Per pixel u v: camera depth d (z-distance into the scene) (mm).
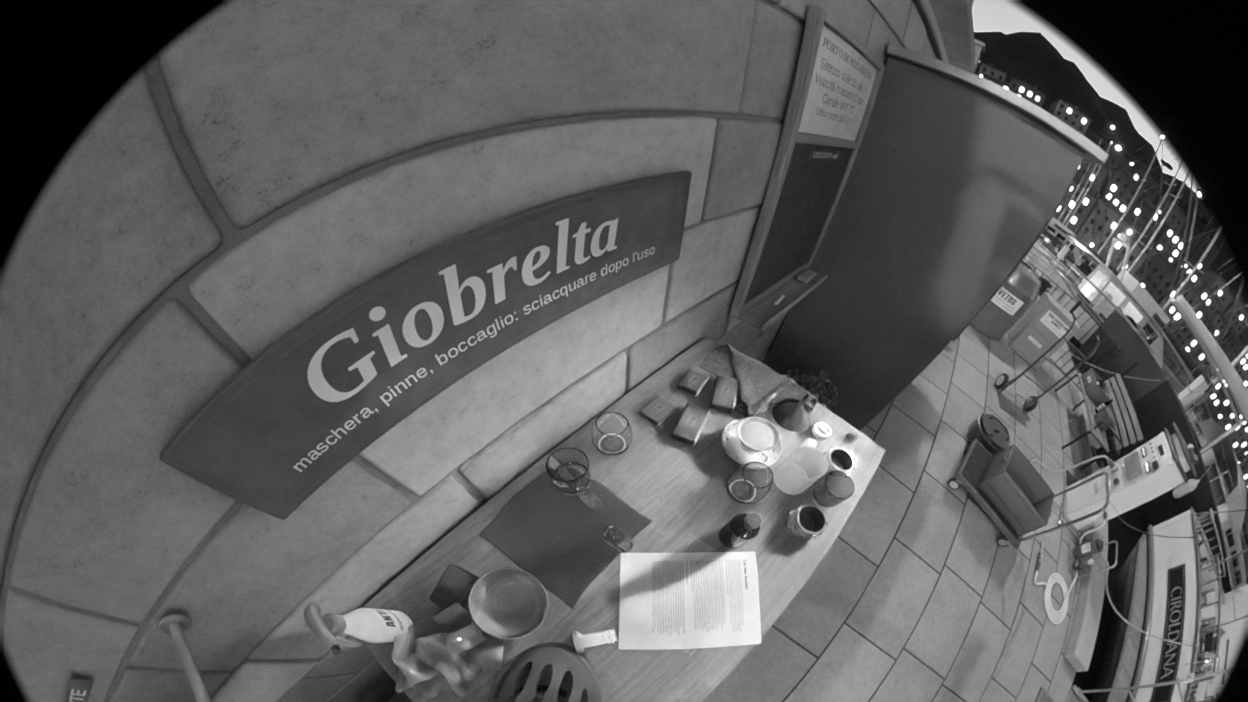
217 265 144
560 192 350
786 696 1263
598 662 605
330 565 496
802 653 1362
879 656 1321
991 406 2161
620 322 679
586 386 762
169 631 218
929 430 1997
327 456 353
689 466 815
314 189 170
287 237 179
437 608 643
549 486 783
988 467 1622
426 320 344
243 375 214
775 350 1873
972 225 690
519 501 763
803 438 858
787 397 901
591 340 654
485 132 234
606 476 800
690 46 225
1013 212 529
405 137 184
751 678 1317
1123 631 1091
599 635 570
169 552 216
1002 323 2453
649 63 235
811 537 707
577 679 510
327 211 190
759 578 688
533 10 114
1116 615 1427
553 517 747
